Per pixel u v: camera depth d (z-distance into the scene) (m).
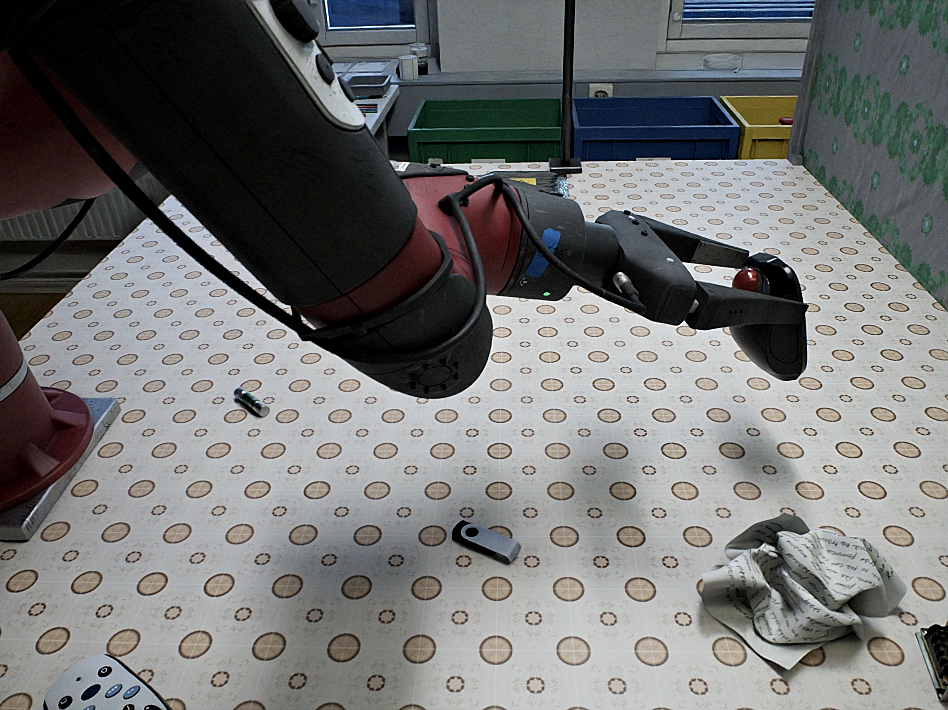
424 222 0.466
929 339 0.887
